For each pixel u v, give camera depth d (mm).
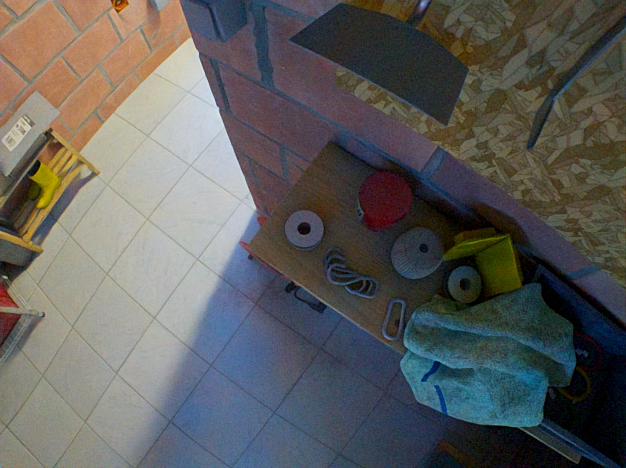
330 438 1252
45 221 1493
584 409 483
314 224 564
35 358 1305
